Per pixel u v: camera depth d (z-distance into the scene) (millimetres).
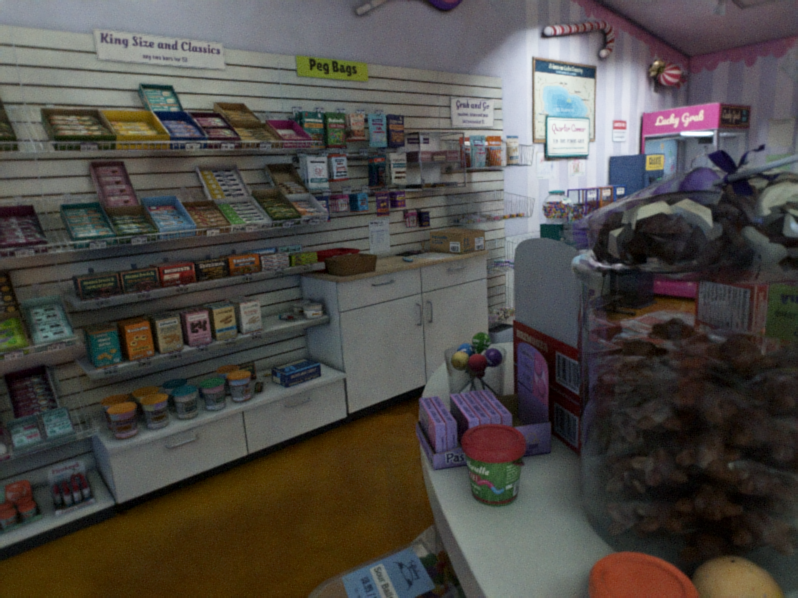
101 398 2629
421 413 659
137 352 2446
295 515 2327
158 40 2585
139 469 2392
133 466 2374
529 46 4329
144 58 2556
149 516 2386
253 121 2718
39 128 2188
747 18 5015
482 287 3696
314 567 2003
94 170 2453
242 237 2982
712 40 5576
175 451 2485
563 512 508
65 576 2037
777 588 340
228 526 2280
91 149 2150
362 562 2014
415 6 3560
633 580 339
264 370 3155
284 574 1976
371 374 3169
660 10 4959
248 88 2899
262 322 3002
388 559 846
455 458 596
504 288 4481
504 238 4401
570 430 619
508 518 504
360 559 2030
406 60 3569
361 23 3315
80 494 2344
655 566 349
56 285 2440
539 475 573
